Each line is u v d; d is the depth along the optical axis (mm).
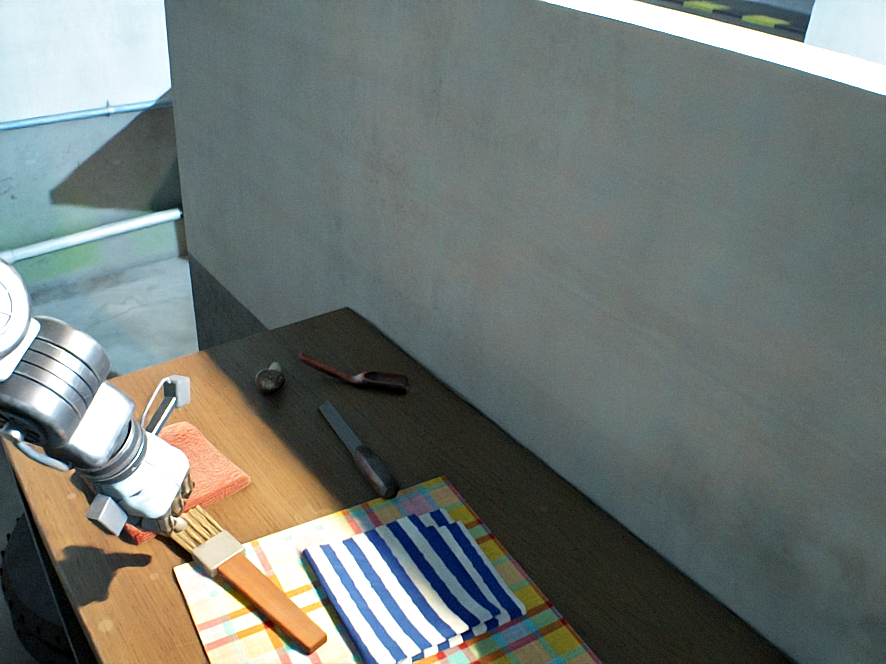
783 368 631
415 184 971
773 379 642
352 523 809
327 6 1011
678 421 741
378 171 1029
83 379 527
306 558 755
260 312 1505
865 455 592
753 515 699
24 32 2289
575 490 884
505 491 874
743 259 632
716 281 660
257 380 982
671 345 721
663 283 707
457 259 947
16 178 2484
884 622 617
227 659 659
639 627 726
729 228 634
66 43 2384
